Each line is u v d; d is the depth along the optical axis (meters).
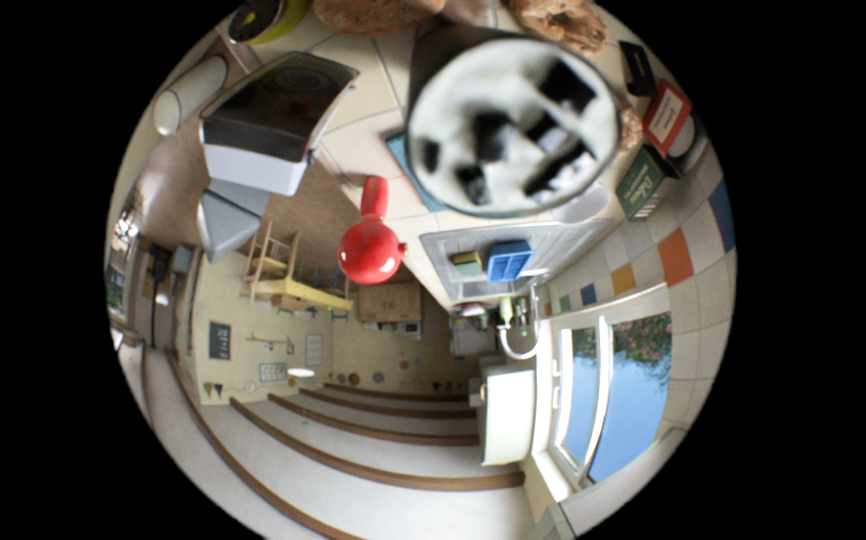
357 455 1.274
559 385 0.848
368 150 0.202
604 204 0.202
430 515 0.484
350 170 0.230
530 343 1.155
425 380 3.696
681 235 0.115
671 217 0.138
